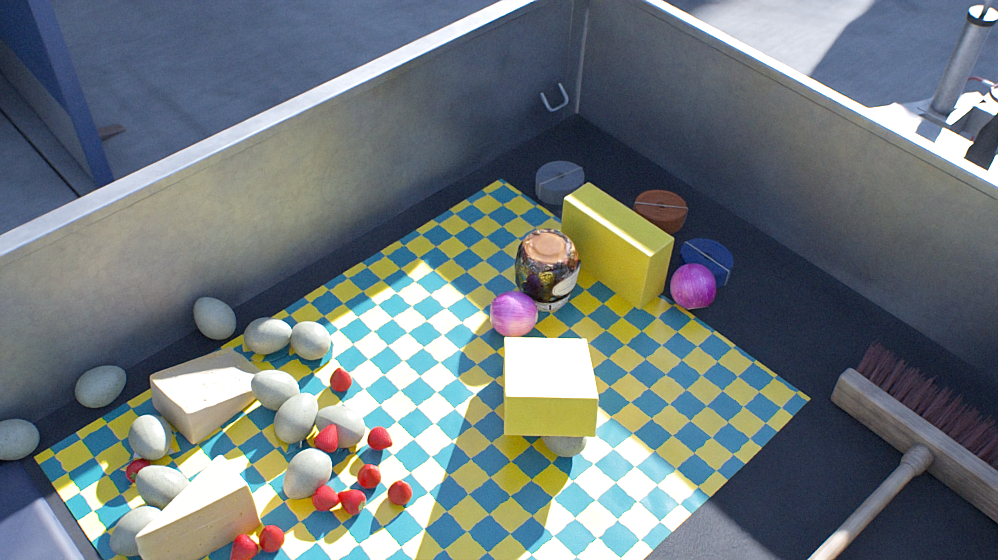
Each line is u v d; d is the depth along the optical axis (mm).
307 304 1595
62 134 2547
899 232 1511
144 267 1404
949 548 1308
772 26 3139
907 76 2955
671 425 1439
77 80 2291
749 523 1329
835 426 1444
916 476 1386
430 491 1354
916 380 1439
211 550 1280
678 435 1426
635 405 1463
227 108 2784
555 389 1324
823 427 1442
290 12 3148
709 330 1570
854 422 1450
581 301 1609
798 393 1485
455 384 1485
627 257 1546
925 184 1431
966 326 1503
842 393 1434
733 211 1770
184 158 1353
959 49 1913
